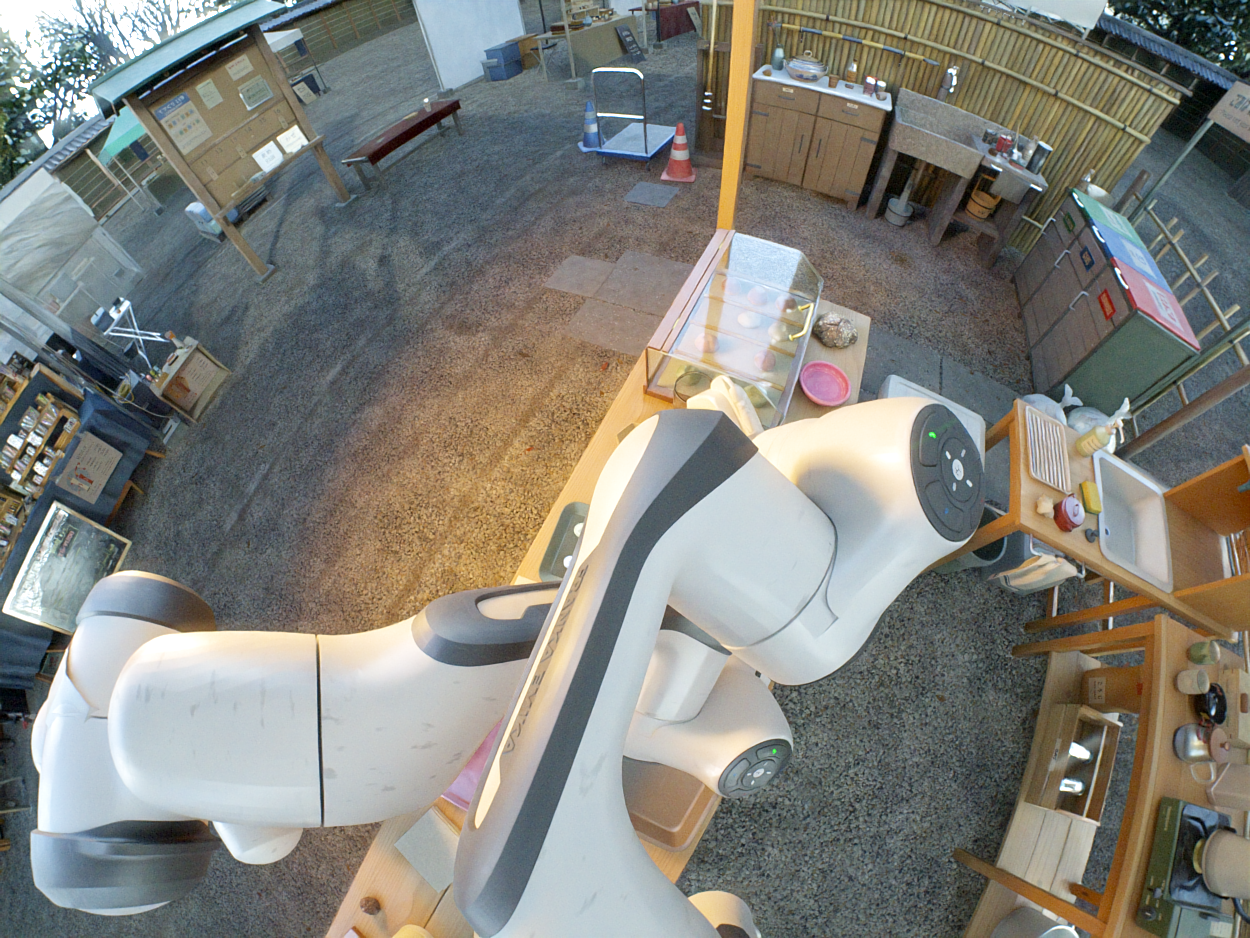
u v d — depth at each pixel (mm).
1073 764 843
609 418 893
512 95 4373
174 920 927
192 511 1972
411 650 195
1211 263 2341
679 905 101
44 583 1379
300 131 2507
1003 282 2161
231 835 270
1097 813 665
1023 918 618
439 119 3380
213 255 3649
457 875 103
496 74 4806
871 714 1292
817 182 2471
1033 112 1432
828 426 222
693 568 181
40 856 64
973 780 1086
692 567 180
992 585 1400
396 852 557
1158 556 711
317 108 6872
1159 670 560
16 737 1304
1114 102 1041
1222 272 2267
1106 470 863
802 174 2475
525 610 228
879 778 1181
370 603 1648
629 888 95
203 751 111
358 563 1725
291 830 318
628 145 2840
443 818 576
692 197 2670
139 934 859
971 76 1504
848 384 844
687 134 3220
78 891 66
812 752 1256
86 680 119
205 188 2083
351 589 1676
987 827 987
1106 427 766
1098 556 742
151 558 1864
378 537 1771
